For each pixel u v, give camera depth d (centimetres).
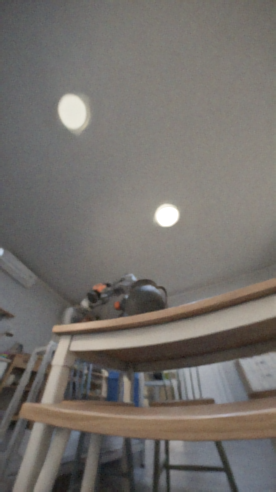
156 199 191.7
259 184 171.9
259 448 92.2
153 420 21.4
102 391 289.6
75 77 108.1
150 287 73.6
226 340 73.3
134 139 145.0
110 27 88.0
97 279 296.7
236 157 152.8
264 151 145.9
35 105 119.7
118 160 159.6
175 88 114.6
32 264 270.8
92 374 306.8
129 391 87.9
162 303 68.7
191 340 68.3
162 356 90.8
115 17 84.4
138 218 210.2
